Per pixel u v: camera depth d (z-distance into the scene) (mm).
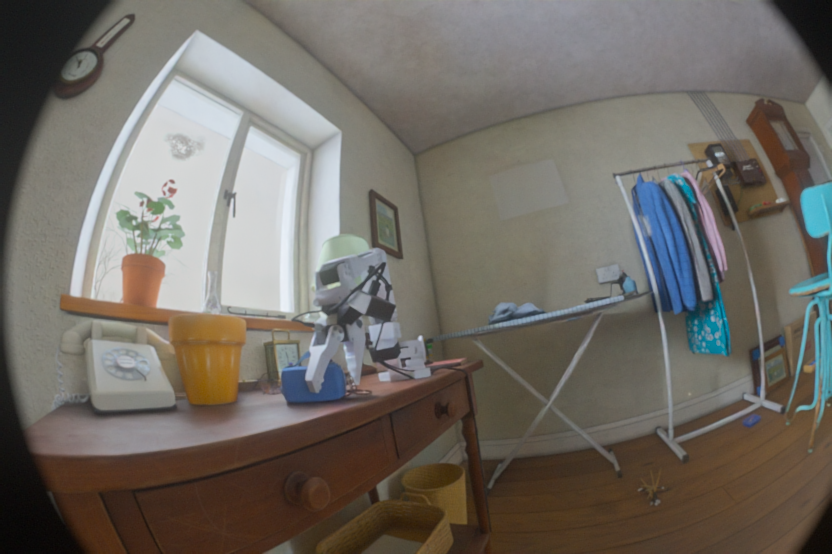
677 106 1262
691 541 325
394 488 992
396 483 1016
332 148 1210
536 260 1661
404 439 392
